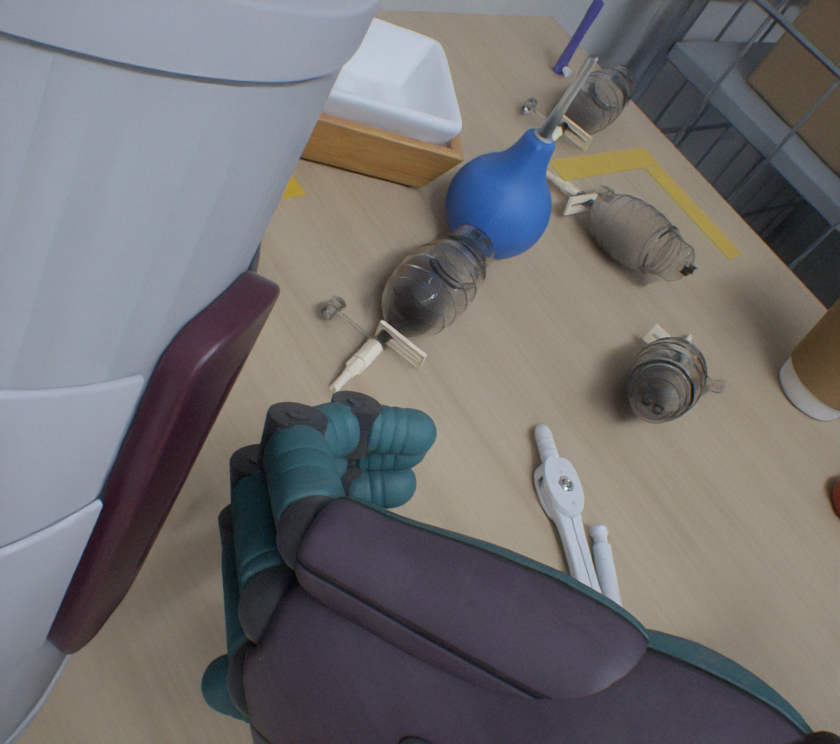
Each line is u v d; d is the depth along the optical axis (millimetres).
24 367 126
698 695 132
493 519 374
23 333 121
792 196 1550
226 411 352
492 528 371
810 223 1537
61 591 178
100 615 207
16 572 158
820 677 395
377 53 501
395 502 245
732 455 467
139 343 141
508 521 377
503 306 465
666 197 613
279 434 188
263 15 106
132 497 165
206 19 100
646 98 958
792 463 485
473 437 399
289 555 161
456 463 385
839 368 486
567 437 424
